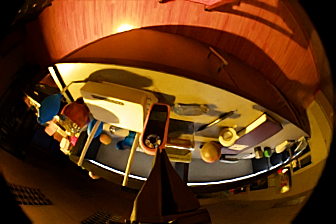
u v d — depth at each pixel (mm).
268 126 178
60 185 1127
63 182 1405
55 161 2147
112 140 552
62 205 512
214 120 231
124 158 515
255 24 398
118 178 290
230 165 549
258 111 175
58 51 837
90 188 2315
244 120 212
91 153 426
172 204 53
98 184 2891
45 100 114
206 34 665
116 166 472
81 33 698
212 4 314
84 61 155
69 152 713
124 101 172
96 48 230
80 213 658
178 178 74
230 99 170
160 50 249
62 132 593
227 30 572
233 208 1632
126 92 186
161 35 466
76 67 160
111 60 162
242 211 1145
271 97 249
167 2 497
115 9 544
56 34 598
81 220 480
